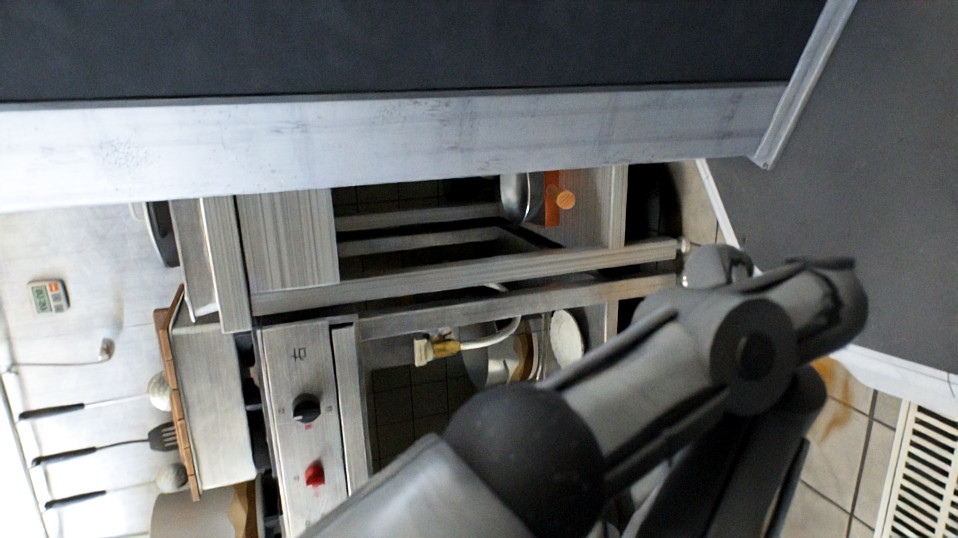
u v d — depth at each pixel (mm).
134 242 1275
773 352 81
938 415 699
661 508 84
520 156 470
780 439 92
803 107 519
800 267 93
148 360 1350
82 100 344
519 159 472
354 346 876
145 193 393
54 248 1228
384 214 1380
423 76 401
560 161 486
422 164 446
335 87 387
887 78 448
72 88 339
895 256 459
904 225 450
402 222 1399
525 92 433
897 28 437
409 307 930
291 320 857
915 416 713
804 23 474
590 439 71
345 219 1353
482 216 1463
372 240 1392
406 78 398
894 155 450
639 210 1197
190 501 1146
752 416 93
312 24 358
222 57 354
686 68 466
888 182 457
